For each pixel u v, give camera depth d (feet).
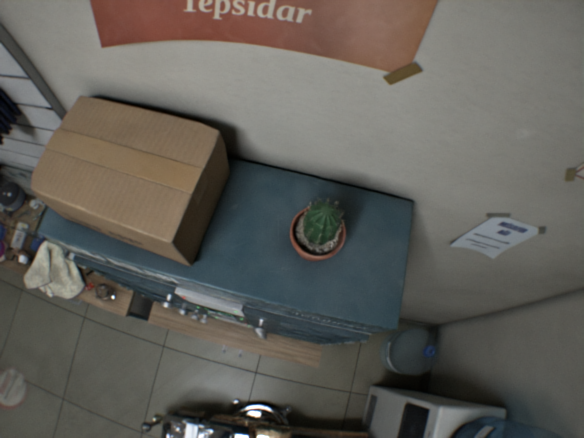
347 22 1.158
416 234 2.794
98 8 1.195
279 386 6.495
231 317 3.119
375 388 6.155
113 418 5.959
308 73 1.466
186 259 1.832
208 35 1.346
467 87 1.282
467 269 3.288
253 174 2.216
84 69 1.696
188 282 2.003
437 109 1.459
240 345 4.482
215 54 1.465
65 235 1.990
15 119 2.101
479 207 2.138
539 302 3.778
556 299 3.451
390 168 2.008
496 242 2.535
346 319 1.931
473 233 2.499
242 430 5.175
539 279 3.081
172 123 1.747
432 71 1.268
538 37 0.943
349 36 1.219
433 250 3.030
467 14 0.973
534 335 3.681
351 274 2.022
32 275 4.085
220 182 2.032
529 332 3.806
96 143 1.676
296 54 1.376
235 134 2.058
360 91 1.493
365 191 2.221
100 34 1.303
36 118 2.213
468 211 2.227
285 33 1.276
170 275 1.958
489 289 3.758
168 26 1.306
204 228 1.993
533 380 3.404
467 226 2.433
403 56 1.239
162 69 1.620
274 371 6.599
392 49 1.223
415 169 1.949
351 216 2.153
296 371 6.623
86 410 5.947
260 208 2.136
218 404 6.286
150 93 1.829
